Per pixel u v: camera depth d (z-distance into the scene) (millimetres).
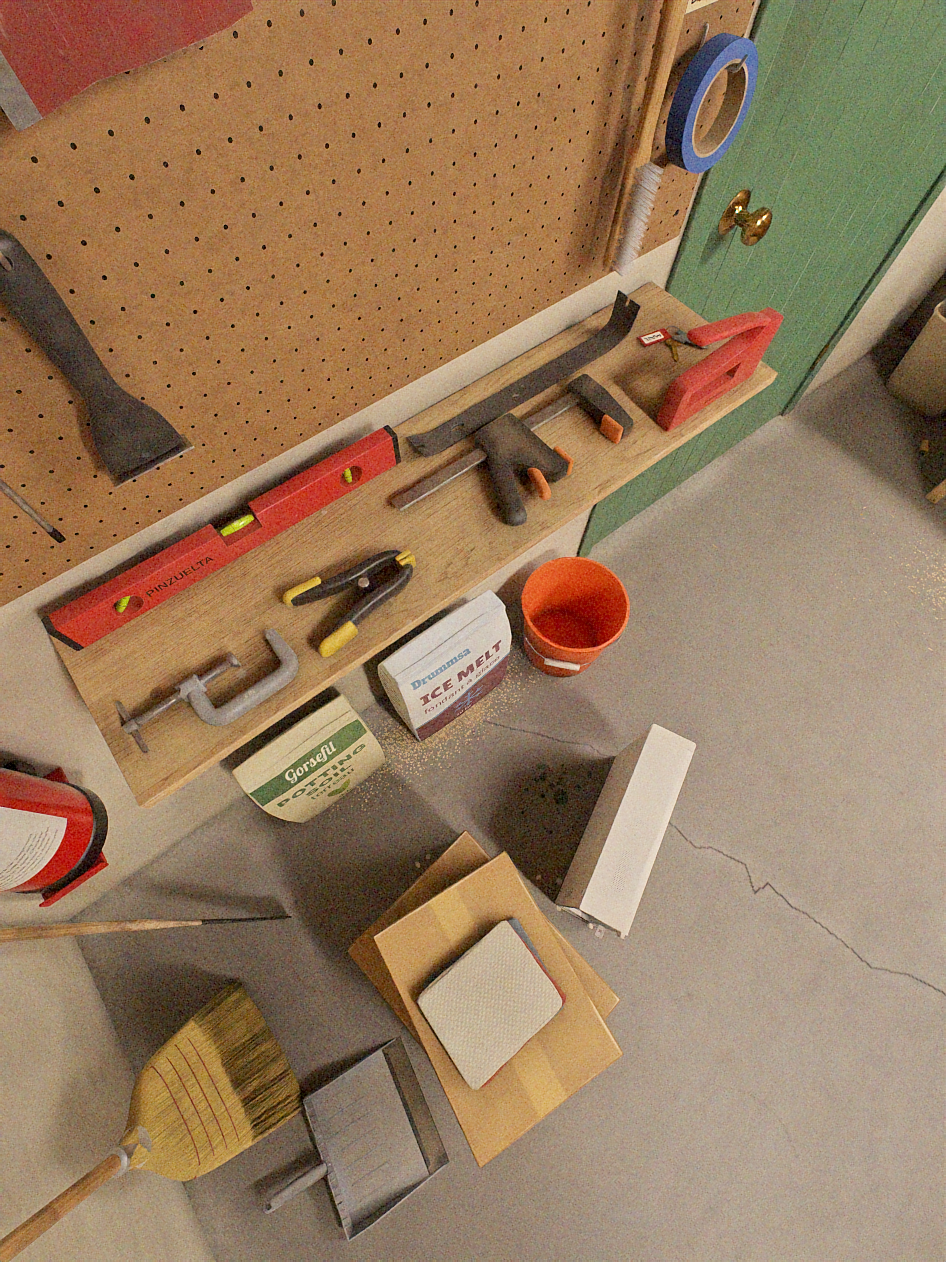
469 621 1214
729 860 1422
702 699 1593
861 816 1466
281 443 659
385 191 519
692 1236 1137
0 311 408
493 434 759
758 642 1665
